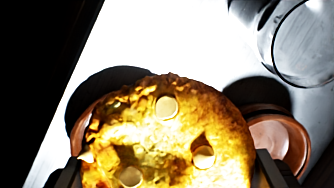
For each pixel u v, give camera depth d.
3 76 1.373
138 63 0.483
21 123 1.322
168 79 0.161
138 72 0.487
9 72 1.371
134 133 0.161
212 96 0.161
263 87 0.530
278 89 0.535
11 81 1.385
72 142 0.465
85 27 0.844
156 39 0.475
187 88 0.161
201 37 0.485
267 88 0.531
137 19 0.461
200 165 0.160
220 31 0.487
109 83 0.486
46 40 1.352
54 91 0.887
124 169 0.157
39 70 1.389
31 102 1.300
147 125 0.160
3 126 1.445
